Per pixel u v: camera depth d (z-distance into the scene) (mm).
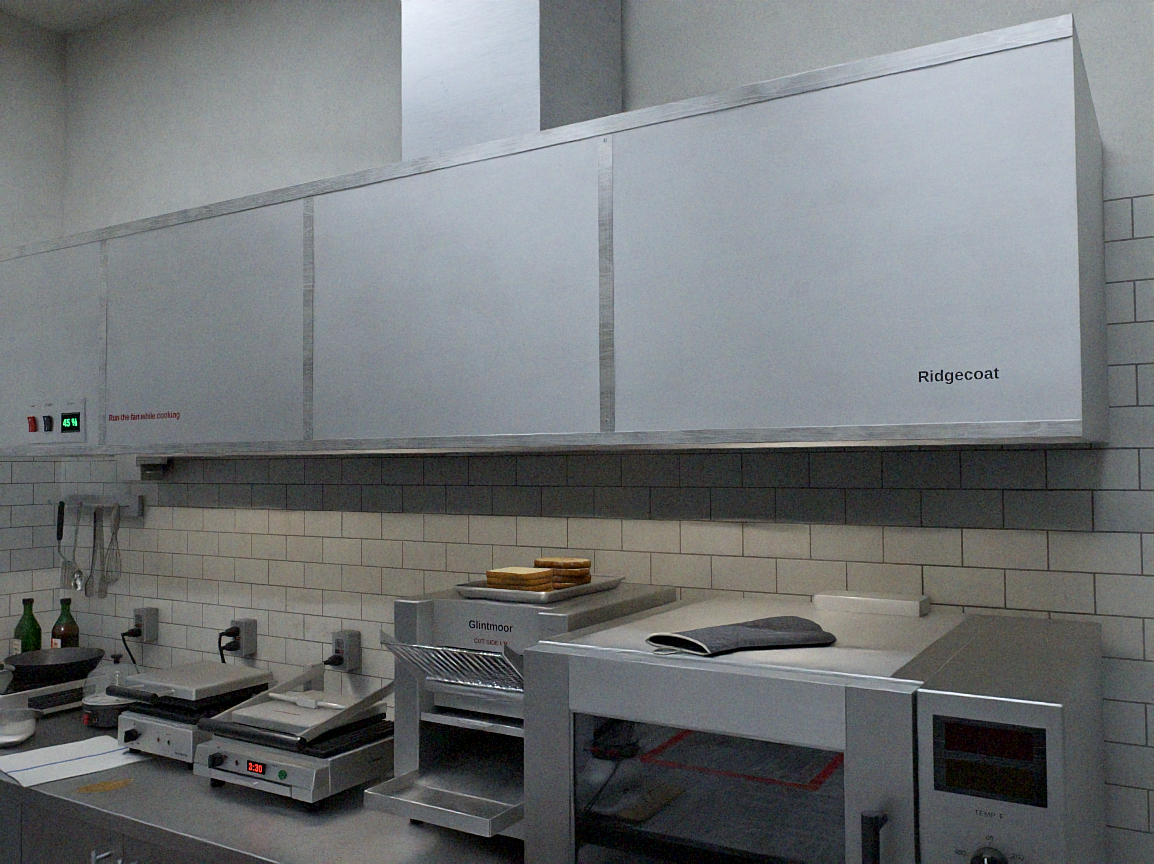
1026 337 1286
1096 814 1544
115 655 2774
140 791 2192
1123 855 1731
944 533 1903
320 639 2782
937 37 1934
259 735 2090
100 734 2661
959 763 1214
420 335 1833
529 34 1940
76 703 2906
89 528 3378
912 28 1960
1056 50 1276
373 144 2724
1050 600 1802
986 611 1859
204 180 3103
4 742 2521
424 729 1971
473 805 1810
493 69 1984
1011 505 1841
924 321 1354
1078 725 1313
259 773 2107
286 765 2075
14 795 2254
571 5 2035
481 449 2352
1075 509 1785
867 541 1980
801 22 2082
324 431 1958
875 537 1972
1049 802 1162
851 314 1408
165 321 2234
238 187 3017
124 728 2453
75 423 2400
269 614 2895
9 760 2423
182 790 2196
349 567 2730
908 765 1245
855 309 1405
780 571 2075
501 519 2460
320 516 2795
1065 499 1794
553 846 1521
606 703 1478
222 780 2226
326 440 1952
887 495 1962
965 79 1334
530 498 2416
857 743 1279
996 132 1312
